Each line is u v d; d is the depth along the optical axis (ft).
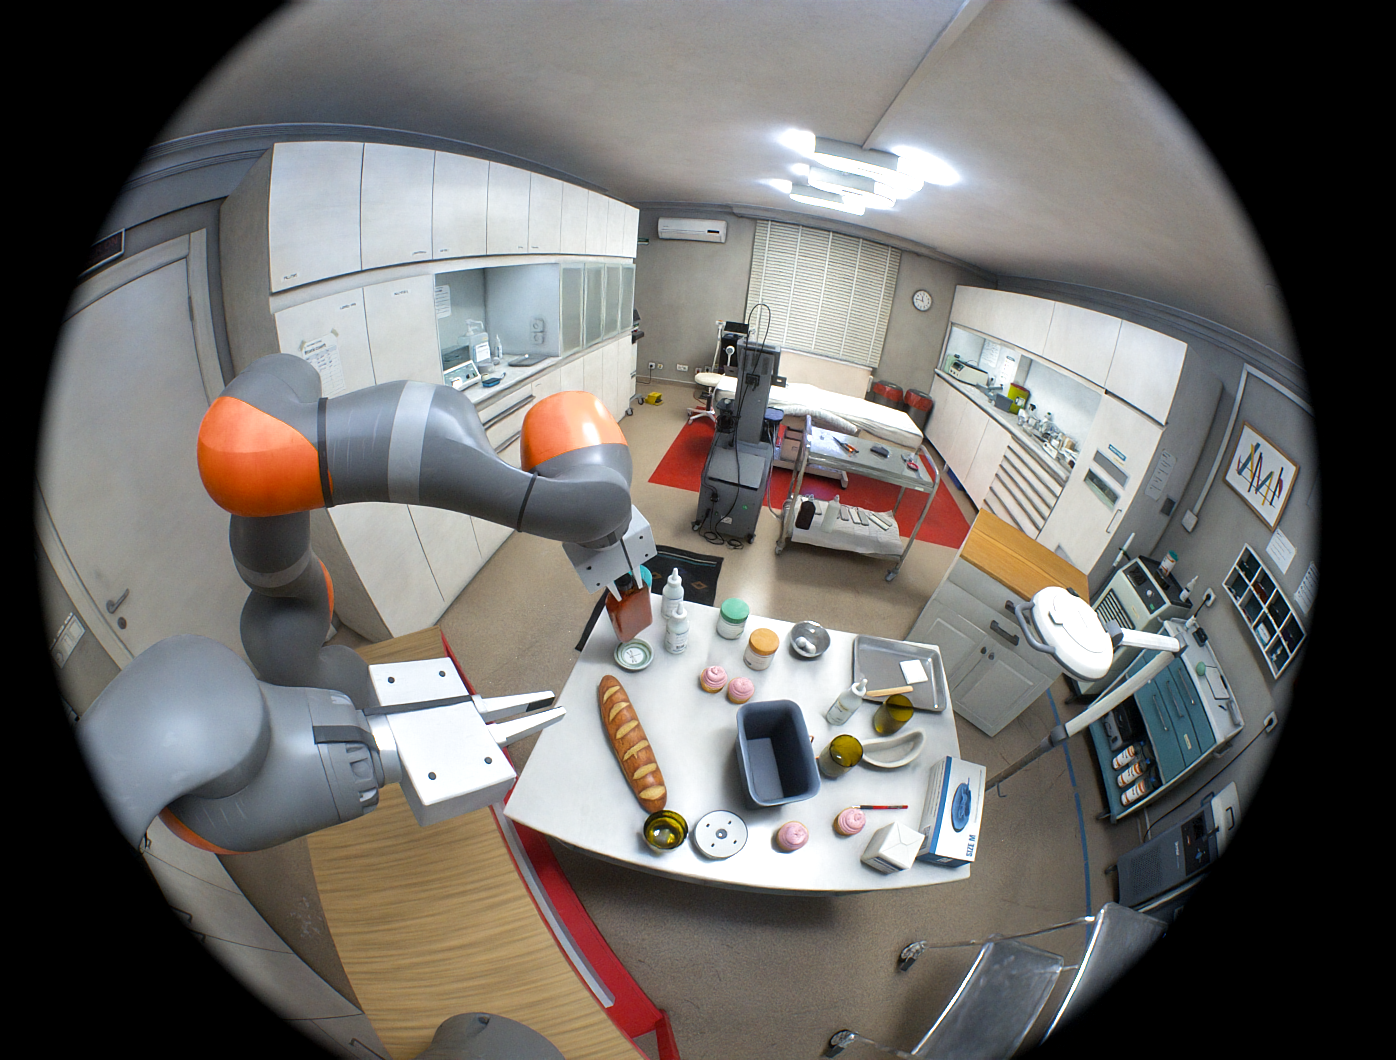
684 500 9.782
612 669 2.925
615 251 9.331
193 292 1.566
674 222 12.989
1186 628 2.400
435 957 0.894
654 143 5.919
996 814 3.397
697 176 8.583
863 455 7.203
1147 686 2.728
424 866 1.400
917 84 1.889
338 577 4.315
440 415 1.085
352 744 0.547
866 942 2.310
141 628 1.356
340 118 2.006
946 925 2.194
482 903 1.315
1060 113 1.017
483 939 1.111
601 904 2.884
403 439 1.016
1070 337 5.642
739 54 2.304
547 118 4.241
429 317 4.295
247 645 1.138
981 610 4.456
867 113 3.093
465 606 6.384
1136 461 3.825
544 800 1.992
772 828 1.939
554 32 1.767
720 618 3.206
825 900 2.913
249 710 0.340
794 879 1.630
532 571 7.322
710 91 3.387
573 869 3.215
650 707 2.679
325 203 2.038
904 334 13.741
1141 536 4.117
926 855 1.527
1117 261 3.153
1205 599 2.273
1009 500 8.389
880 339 13.962
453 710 0.850
